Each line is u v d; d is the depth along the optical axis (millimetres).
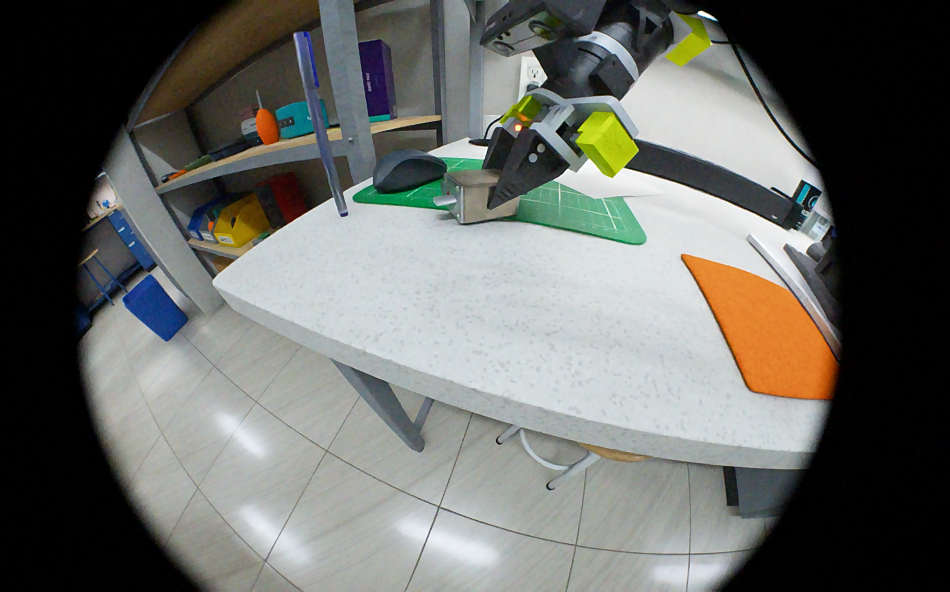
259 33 351
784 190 322
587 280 129
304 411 825
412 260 144
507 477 679
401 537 551
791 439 50
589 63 108
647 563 427
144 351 961
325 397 873
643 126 429
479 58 406
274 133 440
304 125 403
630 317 108
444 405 863
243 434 729
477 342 100
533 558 501
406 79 528
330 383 919
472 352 96
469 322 108
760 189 267
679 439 67
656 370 86
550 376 88
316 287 128
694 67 279
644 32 84
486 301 118
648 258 148
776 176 317
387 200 216
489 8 349
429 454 736
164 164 697
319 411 830
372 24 422
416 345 99
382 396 378
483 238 162
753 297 113
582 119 123
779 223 278
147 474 499
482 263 141
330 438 759
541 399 81
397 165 215
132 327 1109
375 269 138
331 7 172
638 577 403
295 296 123
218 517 491
